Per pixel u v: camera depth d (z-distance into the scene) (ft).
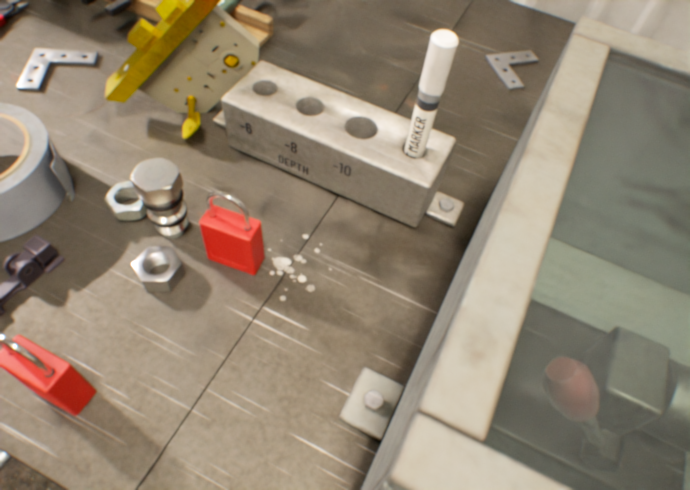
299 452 1.049
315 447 1.058
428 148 1.337
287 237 1.353
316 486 1.016
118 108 1.561
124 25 1.798
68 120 1.512
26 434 1.016
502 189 0.854
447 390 0.512
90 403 1.062
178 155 1.478
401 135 1.354
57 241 1.274
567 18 2.244
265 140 1.411
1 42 1.680
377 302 1.268
